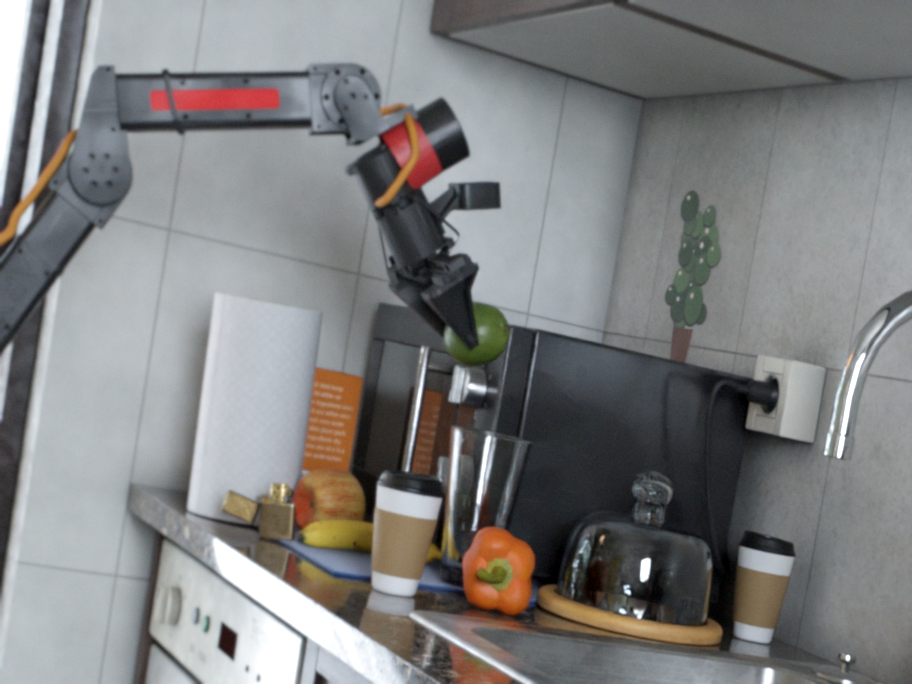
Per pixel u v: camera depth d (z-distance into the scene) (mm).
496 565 1805
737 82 2276
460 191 1893
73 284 2231
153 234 2271
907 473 1946
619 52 2247
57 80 2268
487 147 2478
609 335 2587
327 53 2349
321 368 2274
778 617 2052
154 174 2261
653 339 2472
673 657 1807
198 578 2126
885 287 2021
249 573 1816
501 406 2009
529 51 2379
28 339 2293
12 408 2295
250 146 2316
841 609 2020
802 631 2081
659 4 1923
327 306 2396
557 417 2045
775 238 2233
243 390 2073
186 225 2289
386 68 2391
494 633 1703
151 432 2303
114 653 2318
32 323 2293
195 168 2285
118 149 1747
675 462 2130
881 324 1589
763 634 2040
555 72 2513
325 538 2003
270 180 2335
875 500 1990
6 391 2288
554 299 2560
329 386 2255
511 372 2010
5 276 1743
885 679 1936
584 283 2580
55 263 1756
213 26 2272
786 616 2113
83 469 2267
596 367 2061
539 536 2054
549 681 1473
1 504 2304
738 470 2176
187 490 2336
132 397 2285
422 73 2417
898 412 1973
